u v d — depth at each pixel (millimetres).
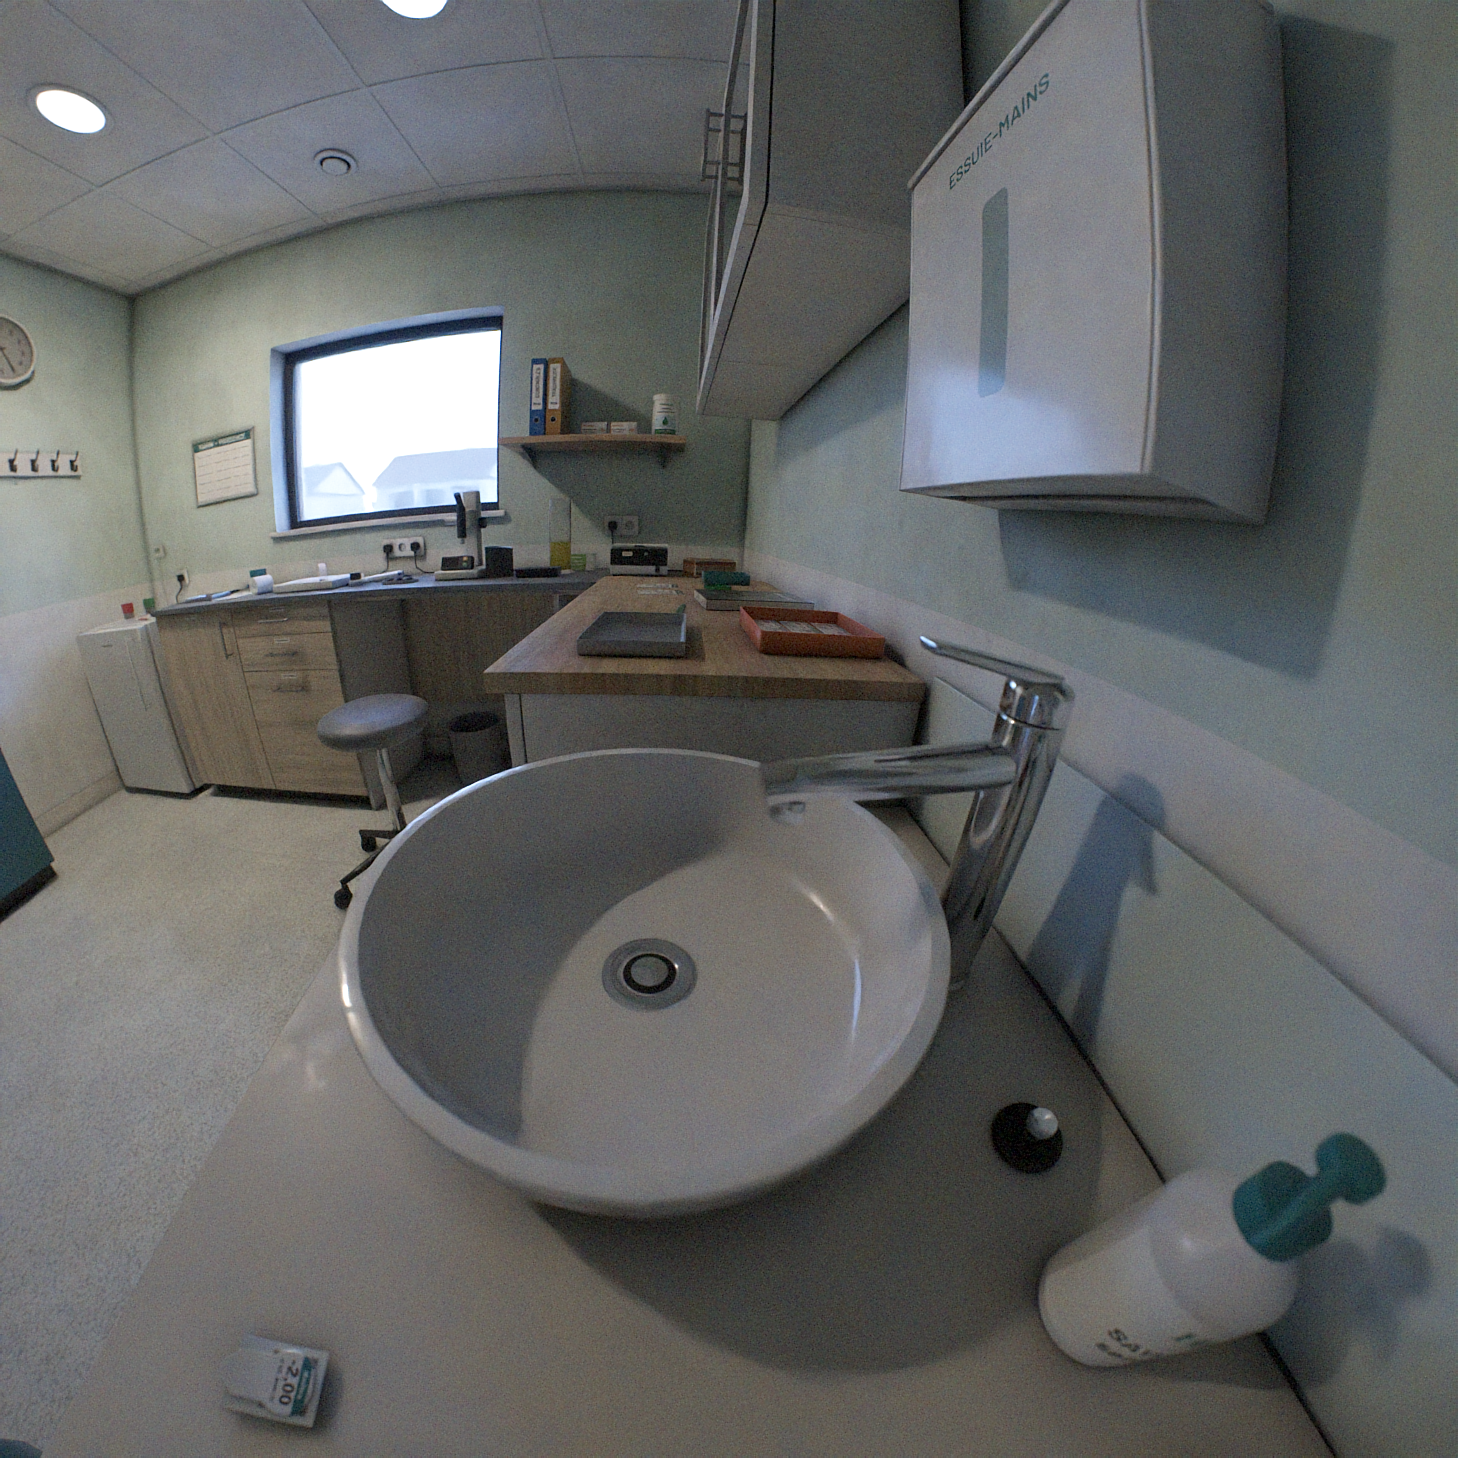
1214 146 84
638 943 344
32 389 833
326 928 1165
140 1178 418
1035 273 184
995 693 426
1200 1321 61
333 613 1451
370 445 1787
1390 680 105
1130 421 153
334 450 1768
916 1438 83
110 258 834
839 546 860
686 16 579
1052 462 208
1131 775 265
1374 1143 72
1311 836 140
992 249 212
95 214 615
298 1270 119
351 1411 74
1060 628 335
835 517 875
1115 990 246
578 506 1891
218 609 1347
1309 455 127
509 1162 126
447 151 997
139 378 1306
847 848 366
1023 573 377
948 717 499
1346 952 113
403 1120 211
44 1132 381
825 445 911
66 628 1246
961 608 481
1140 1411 67
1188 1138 161
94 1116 465
